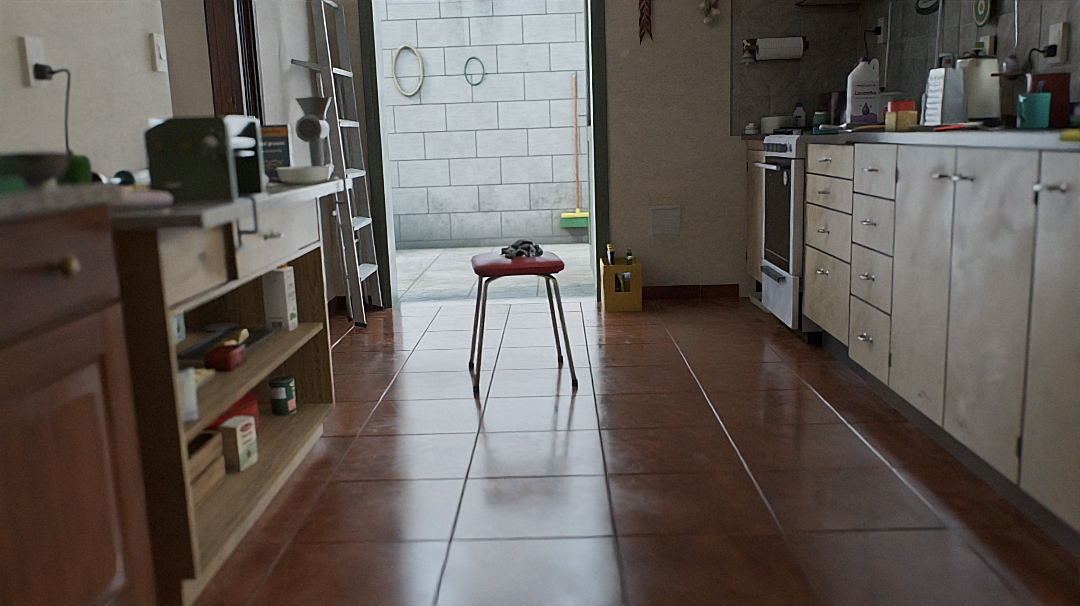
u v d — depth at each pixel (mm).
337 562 2004
